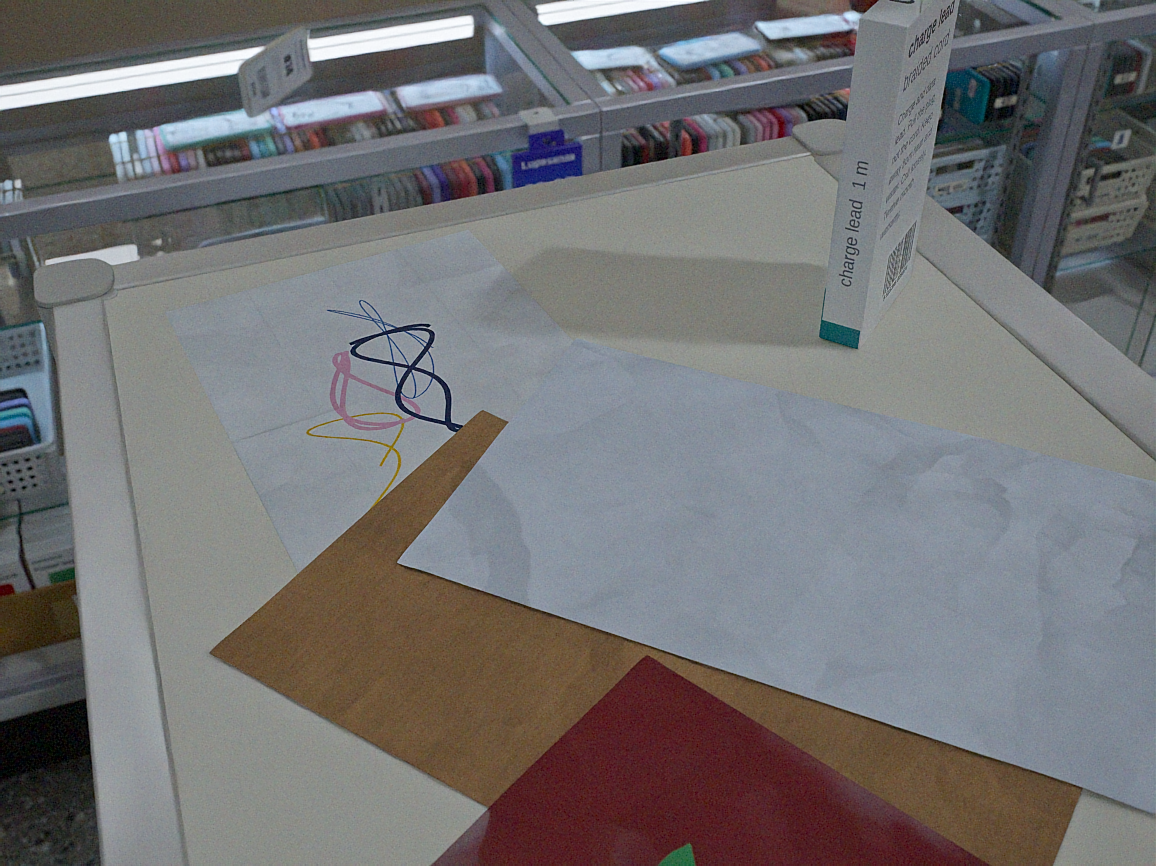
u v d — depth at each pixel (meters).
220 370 0.602
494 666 0.456
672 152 1.782
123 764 0.425
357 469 0.544
